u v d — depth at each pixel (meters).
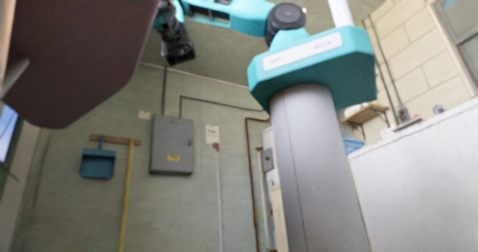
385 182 1.327
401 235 1.225
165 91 2.768
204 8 0.909
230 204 2.656
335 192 0.604
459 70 1.814
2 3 0.239
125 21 0.534
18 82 0.675
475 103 1.050
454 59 1.856
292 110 0.701
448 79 1.854
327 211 0.586
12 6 0.248
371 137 2.304
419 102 1.999
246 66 3.028
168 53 0.767
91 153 2.190
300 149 0.655
